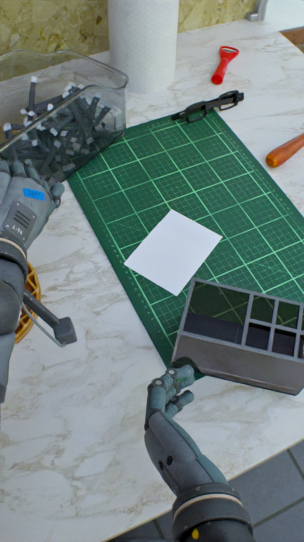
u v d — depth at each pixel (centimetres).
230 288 57.5
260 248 73.7
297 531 119.5
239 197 78.9
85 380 62.8
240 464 57.4
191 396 55.5
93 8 91.0
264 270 71.7
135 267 71.3
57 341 54.1
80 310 68.1
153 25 80.8
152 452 45.7
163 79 91.6
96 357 64.5
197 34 104.5
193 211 77.2
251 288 70.0
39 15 87.2
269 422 60.2
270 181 80.9
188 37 103.8
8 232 52.9
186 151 84.1
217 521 36.5
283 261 72.6
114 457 57.6
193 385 62.7
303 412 60.9
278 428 59.8
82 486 55.7
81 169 81.5
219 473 41.0
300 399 61.8
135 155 83.4
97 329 66.6
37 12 86.5
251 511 122.4
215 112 89.8
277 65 99.1
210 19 105.2
